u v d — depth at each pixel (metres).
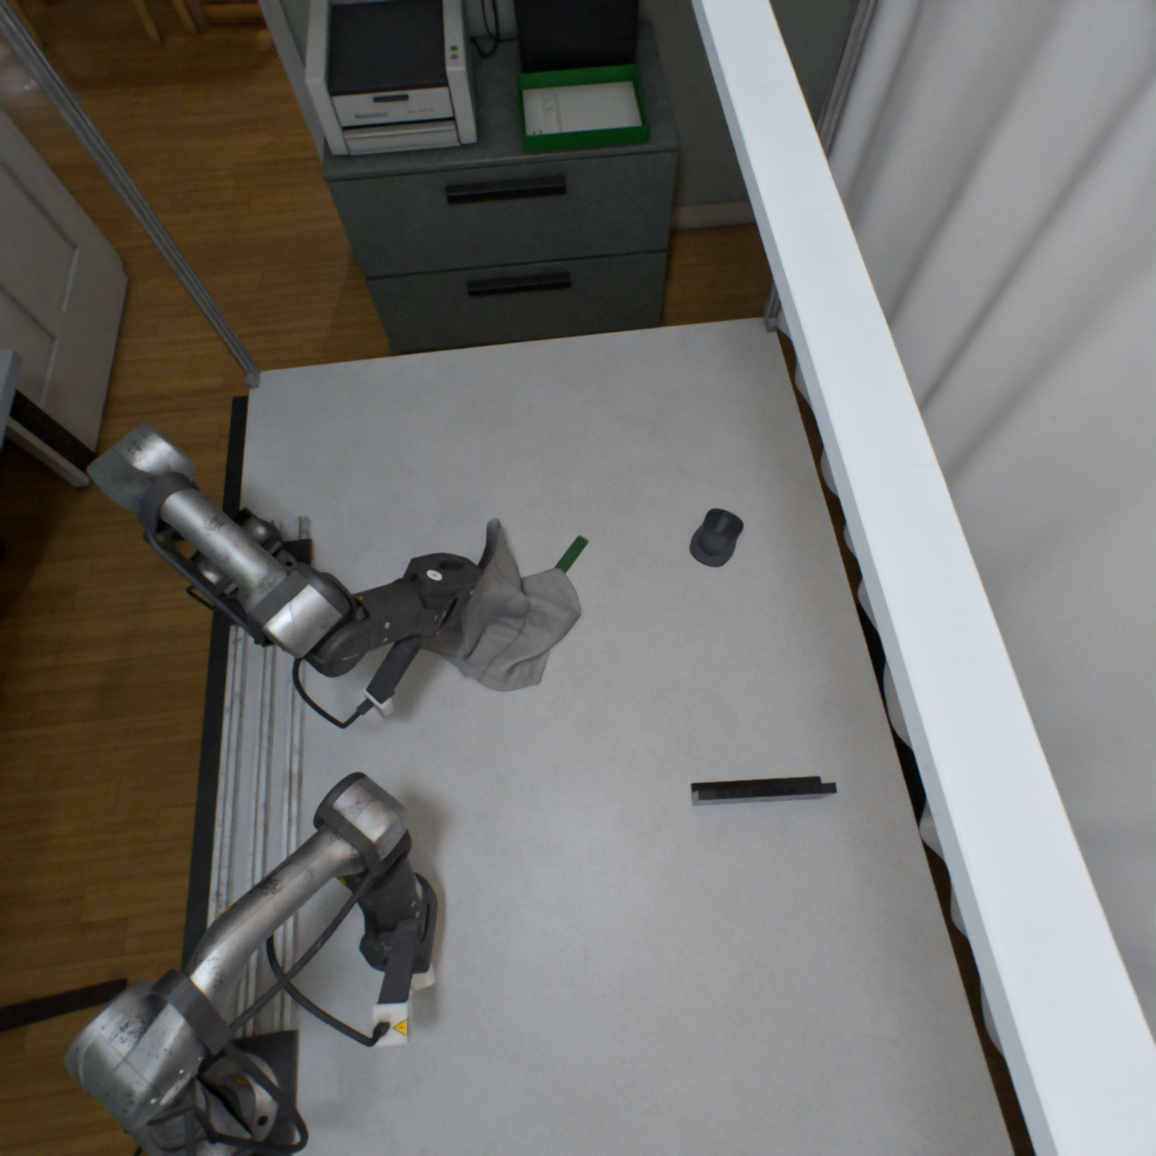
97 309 2.376
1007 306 0.711
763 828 1.020
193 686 1.987
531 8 1.724
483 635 1.133
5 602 2.092
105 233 2.673
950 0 0.749
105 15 3.188
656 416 1.296
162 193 2.754
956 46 0.755
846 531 1.187
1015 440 0.720
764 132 0.352
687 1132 0.882
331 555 1.195
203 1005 0.535
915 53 0.823
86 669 2.010
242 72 3.034
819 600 1.154
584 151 1.779
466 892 0.991
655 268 2.155
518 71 1.903
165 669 2.007
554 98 1.847
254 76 3.024
